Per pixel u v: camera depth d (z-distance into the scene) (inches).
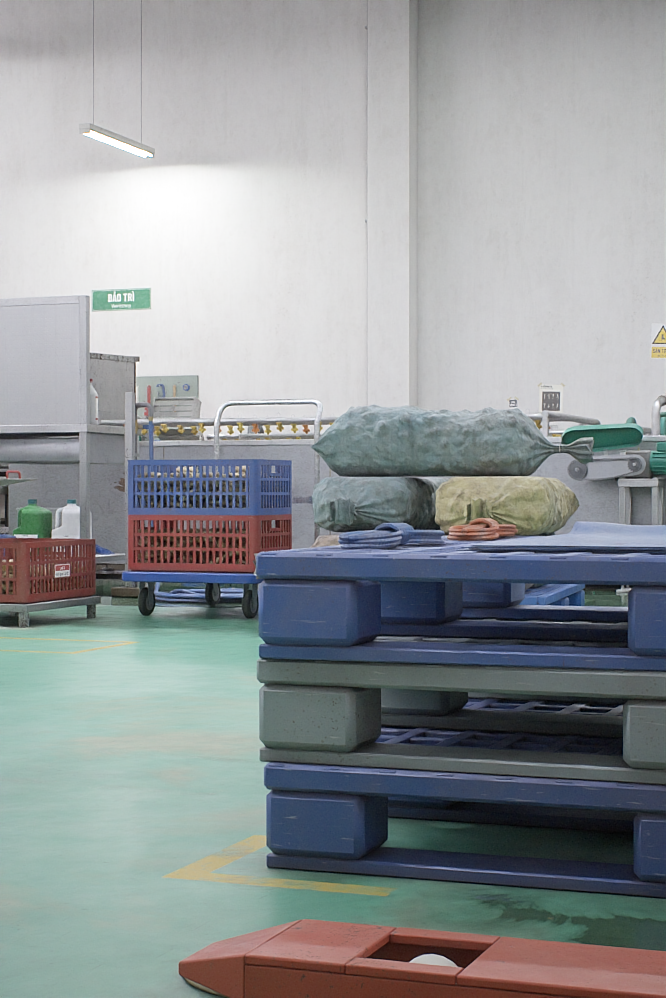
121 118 664.62
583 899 93.90
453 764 97.86
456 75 619.34
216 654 232.76
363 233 631.66
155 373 660.45
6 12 681.36
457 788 97.38
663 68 594.37
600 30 601.66
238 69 647.98
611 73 600.46
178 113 656.46
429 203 623.08
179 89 656.25
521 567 95.56
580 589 298.18
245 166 647.28
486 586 131.58
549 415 392.83
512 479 265.81
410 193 616.77
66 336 355.55
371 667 99.11
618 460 372.12
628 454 372.89
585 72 603.55
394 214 617.21
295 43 640.17
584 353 604.33
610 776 94.76
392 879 98.71
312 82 638.00
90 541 297.22
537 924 88.51
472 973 67.04
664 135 594.41
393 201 617.31
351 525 272.97
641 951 70.22
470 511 257.44
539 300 609.63
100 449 361.70
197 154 653.90
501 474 274.61
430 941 72.50
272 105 643.43
